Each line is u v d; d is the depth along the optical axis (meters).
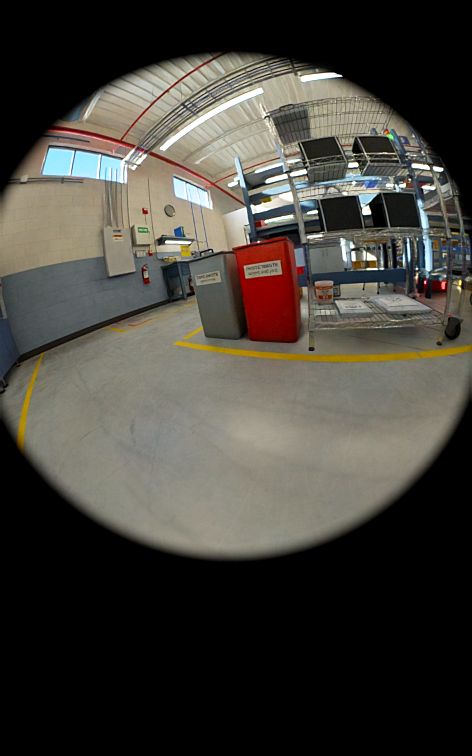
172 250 3.511
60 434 0.254
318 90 0.967
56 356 1.025
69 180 1.234
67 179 1.195
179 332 1.315
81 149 1.190
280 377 0.564
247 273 0.820
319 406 0.378
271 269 0.751
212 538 0.081
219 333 1.037
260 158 4.006
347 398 0.365
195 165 3.987
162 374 0.707
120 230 2.213
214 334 1.062
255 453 0.284
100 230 1.984
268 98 1.481
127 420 0.405
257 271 0.790
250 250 0.775
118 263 2.245
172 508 0.142
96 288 2.018
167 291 3.332
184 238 3.536
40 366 0.784
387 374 0.374
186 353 0.908
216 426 0.389
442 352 0.282
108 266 2.086
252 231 1.520
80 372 0.734
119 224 2.293
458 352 0.213
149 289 2.975
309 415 0.359
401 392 0.277
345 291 1.664
